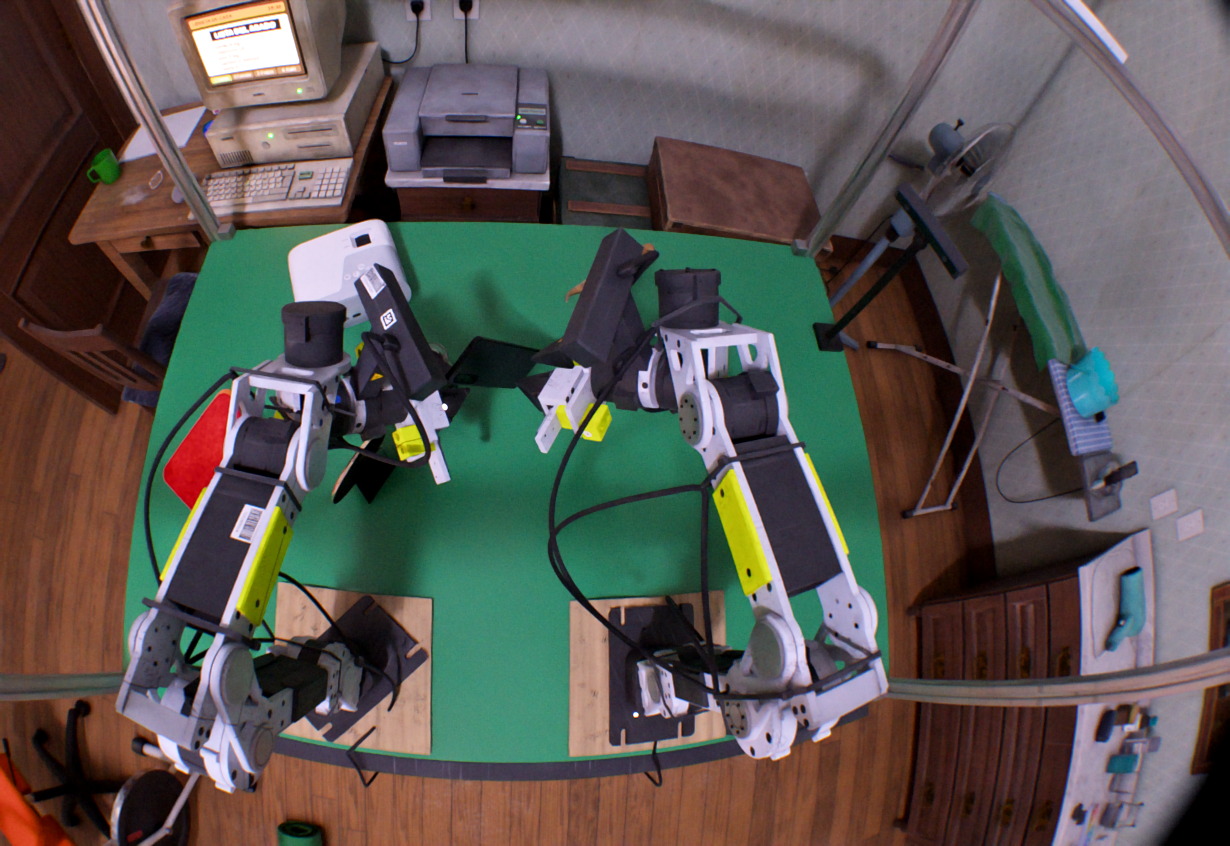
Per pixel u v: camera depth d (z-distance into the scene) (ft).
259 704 0.885
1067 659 1.816
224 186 3.522
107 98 4.131
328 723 1.838
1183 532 1.268
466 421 2.576
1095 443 2.422
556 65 4.459
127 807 2.168
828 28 3.547
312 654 1.512
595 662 2.043
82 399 5.275
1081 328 3.095
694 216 4.044
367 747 1.805
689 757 1.842
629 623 2.098
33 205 3.397
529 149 3.867
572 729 1.893
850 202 2.651
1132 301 2.265
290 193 3.484
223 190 3.503
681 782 3.750
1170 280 1.667
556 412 1.580
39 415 5.102
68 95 3.533
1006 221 3.573
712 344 1.259
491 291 2.929
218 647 0.784
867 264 4.876
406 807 3.578
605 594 2.215
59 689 1.245
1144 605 1.373
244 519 1.030
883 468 5.314
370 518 2.333
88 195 4.323
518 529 2.345
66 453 4.913
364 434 1.597
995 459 4.516
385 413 1.611
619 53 4.273
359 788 3.633
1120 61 0.529
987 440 4.714
